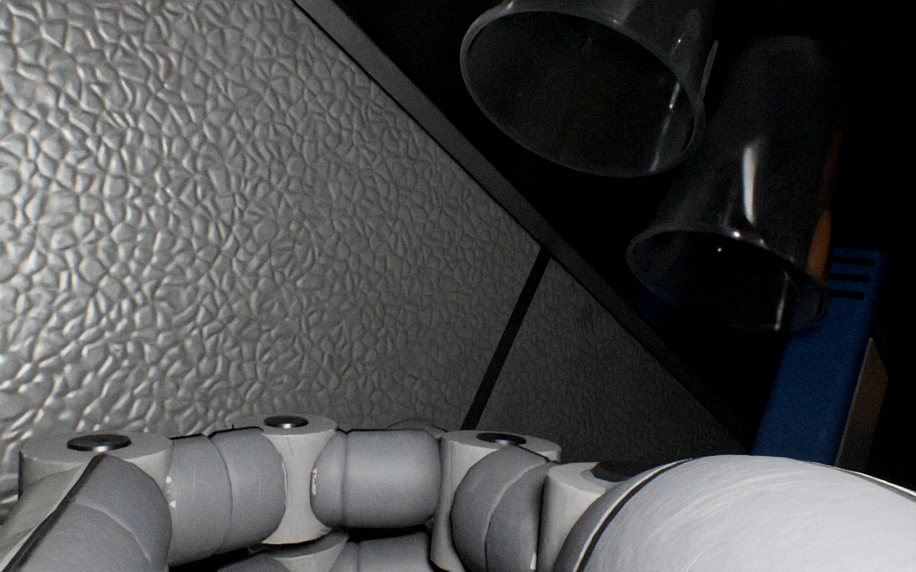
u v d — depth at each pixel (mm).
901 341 501
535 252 374
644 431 443
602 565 53
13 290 225
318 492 109
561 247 351
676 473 56
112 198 242
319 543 119
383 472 110
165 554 82
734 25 327
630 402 432
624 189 366
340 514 111
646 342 410
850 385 372
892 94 324
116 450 92
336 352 300
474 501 100
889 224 397
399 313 320
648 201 380
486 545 94
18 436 227
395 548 119
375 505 110
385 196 312
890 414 704
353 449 111
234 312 271
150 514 81
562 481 78
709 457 59
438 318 334
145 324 251
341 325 301
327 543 119
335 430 114
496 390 360
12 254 224
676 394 463
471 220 345
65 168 232
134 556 70
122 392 247
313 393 294
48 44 228
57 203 231
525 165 320
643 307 381
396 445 113
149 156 249
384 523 113
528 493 91
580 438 404
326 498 109
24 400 228
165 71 251
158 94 250
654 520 51
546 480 81
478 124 301
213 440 103
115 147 242
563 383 393
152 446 95
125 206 245
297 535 109
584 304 401
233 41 266
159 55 250
